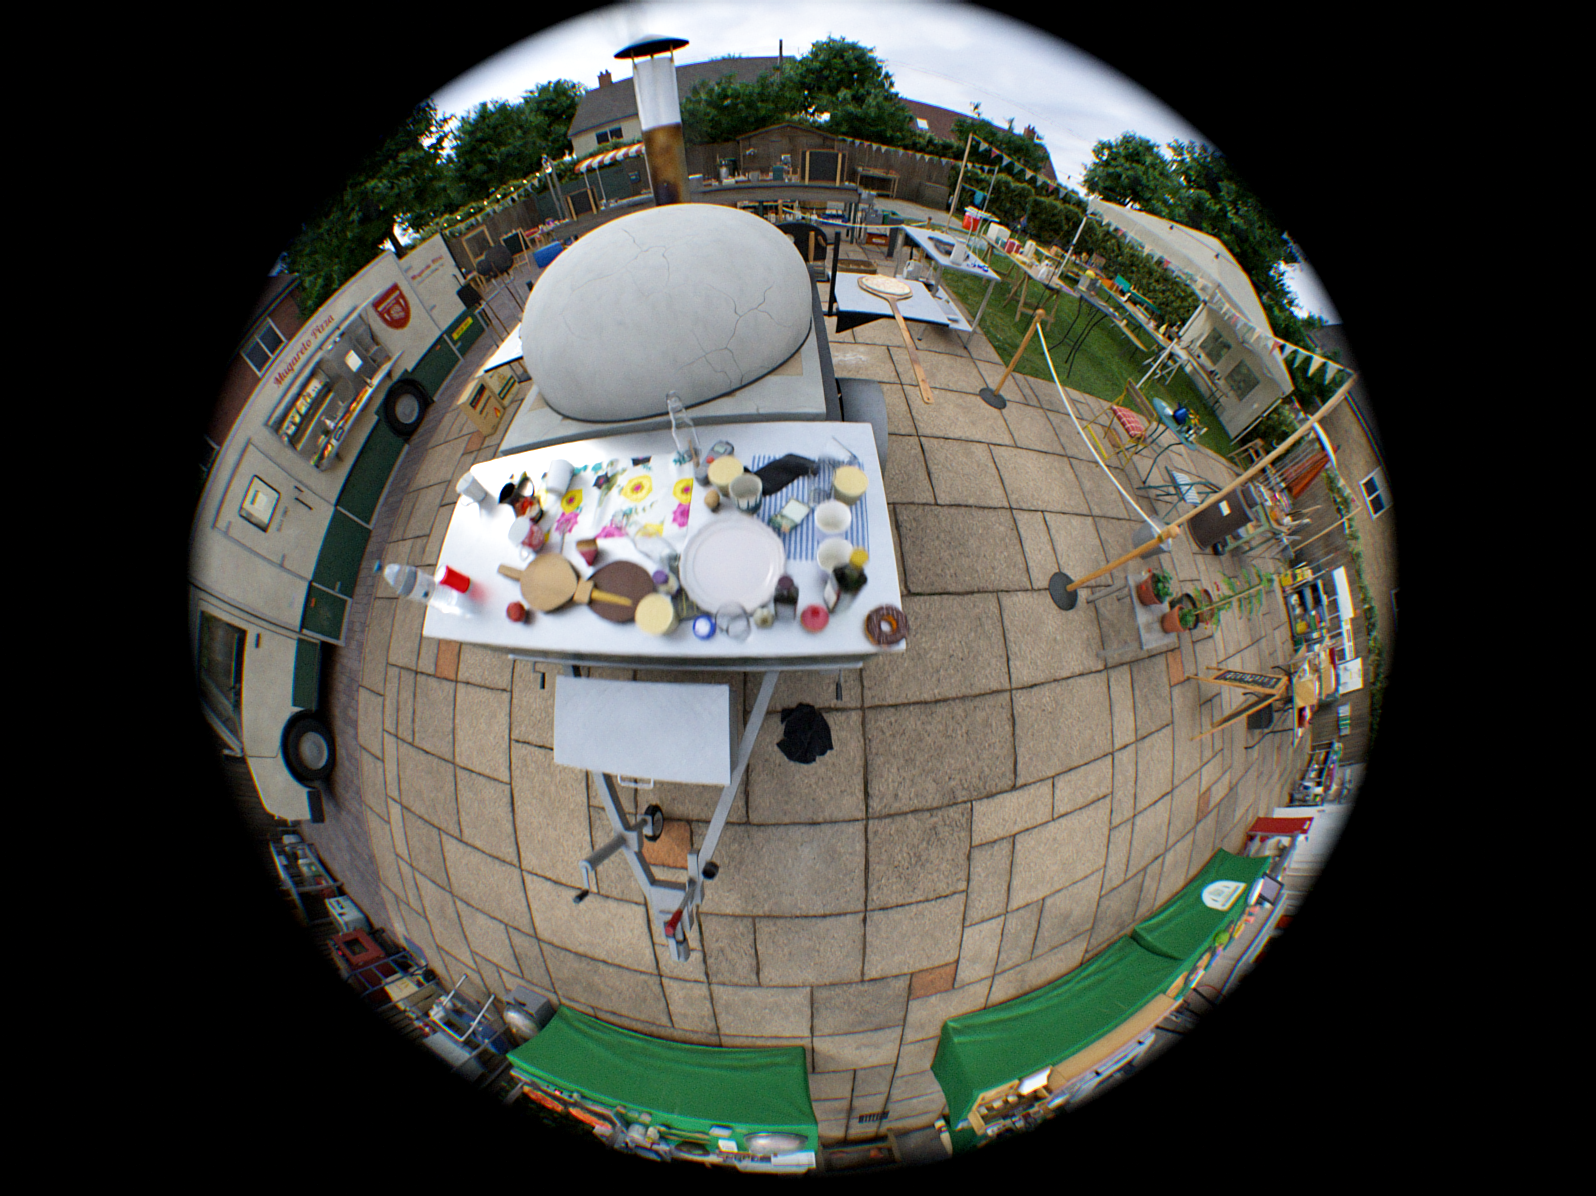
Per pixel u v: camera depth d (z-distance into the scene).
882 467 1.614
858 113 3.976
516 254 3.825
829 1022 0.915
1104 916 1.019
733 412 1.024
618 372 0.831
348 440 1.454
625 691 1.003
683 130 3.465
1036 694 1.669
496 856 1.217
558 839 1.333
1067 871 1.239
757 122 4.947
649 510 0.893
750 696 1.679
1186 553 2.045
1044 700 1.654
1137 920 0.906
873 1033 0.848
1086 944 0.941
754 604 0.789
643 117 0.431
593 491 0.917
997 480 2.169
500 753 1.478
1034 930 1.094
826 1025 0.903
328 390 1.403
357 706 1.389
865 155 4.895
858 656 0.982
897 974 1.071
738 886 1.319
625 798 1.464
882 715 1.651
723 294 0.771
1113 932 0.925
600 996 0.885
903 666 1.737
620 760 0.925
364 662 1.545
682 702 0.999
